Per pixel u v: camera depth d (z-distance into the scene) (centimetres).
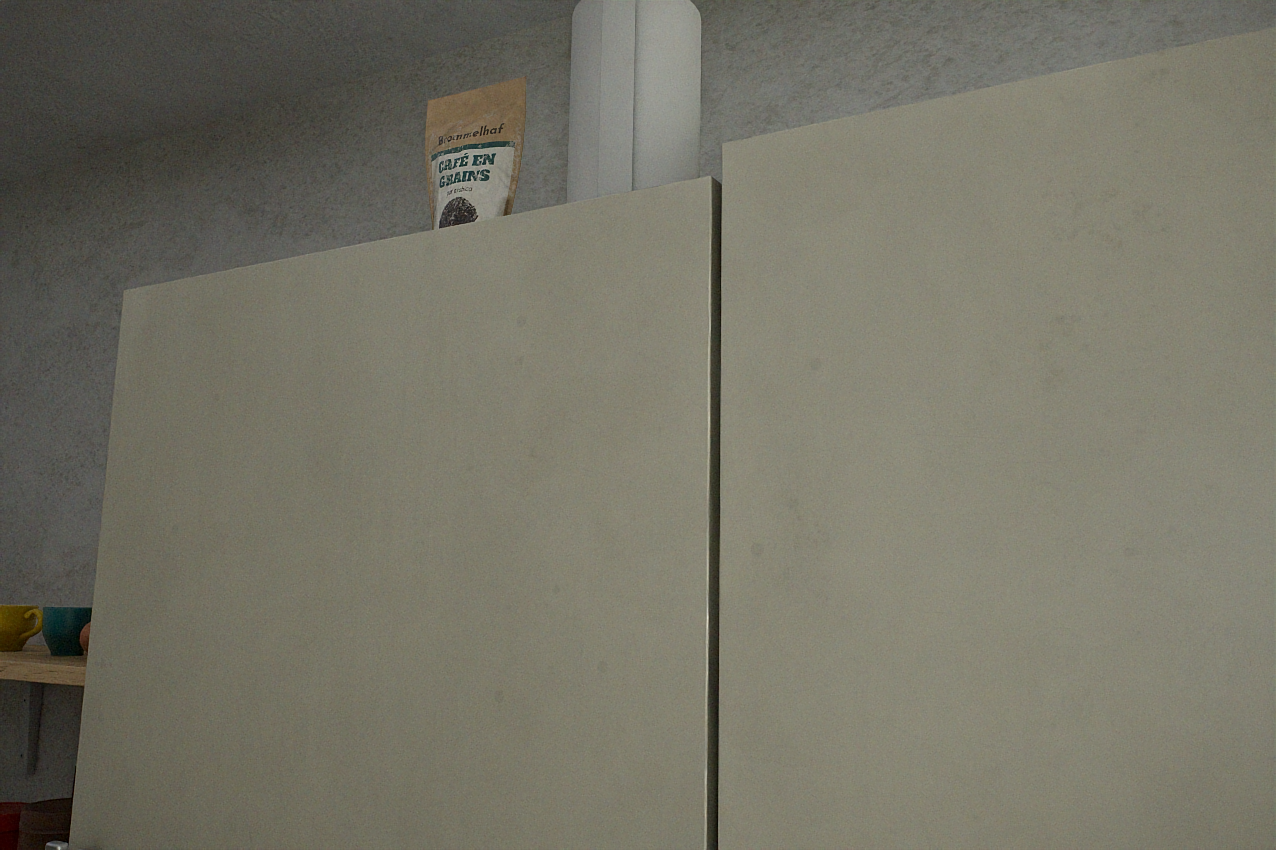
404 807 73.4
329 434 82.3
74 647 126.8
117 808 87.8
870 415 61.3
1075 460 55.5
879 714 58.5
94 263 157.7
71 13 121.7
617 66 86.8
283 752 79.7
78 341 156.7
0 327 167.5
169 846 84.2
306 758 78.5
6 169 167.5
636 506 68.0
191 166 149.8
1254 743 49.8
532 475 72.3
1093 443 55.2
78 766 91.1
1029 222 58.5
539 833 67.9
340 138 135.6
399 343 80.1
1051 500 55.8
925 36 98.7
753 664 62.5
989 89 60.7
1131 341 55.0
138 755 87.5
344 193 133.7
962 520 57.9
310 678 79.5
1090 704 53.5
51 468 155.3
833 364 62.9
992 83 94.9
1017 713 55.1
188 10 120.6
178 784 84.7
